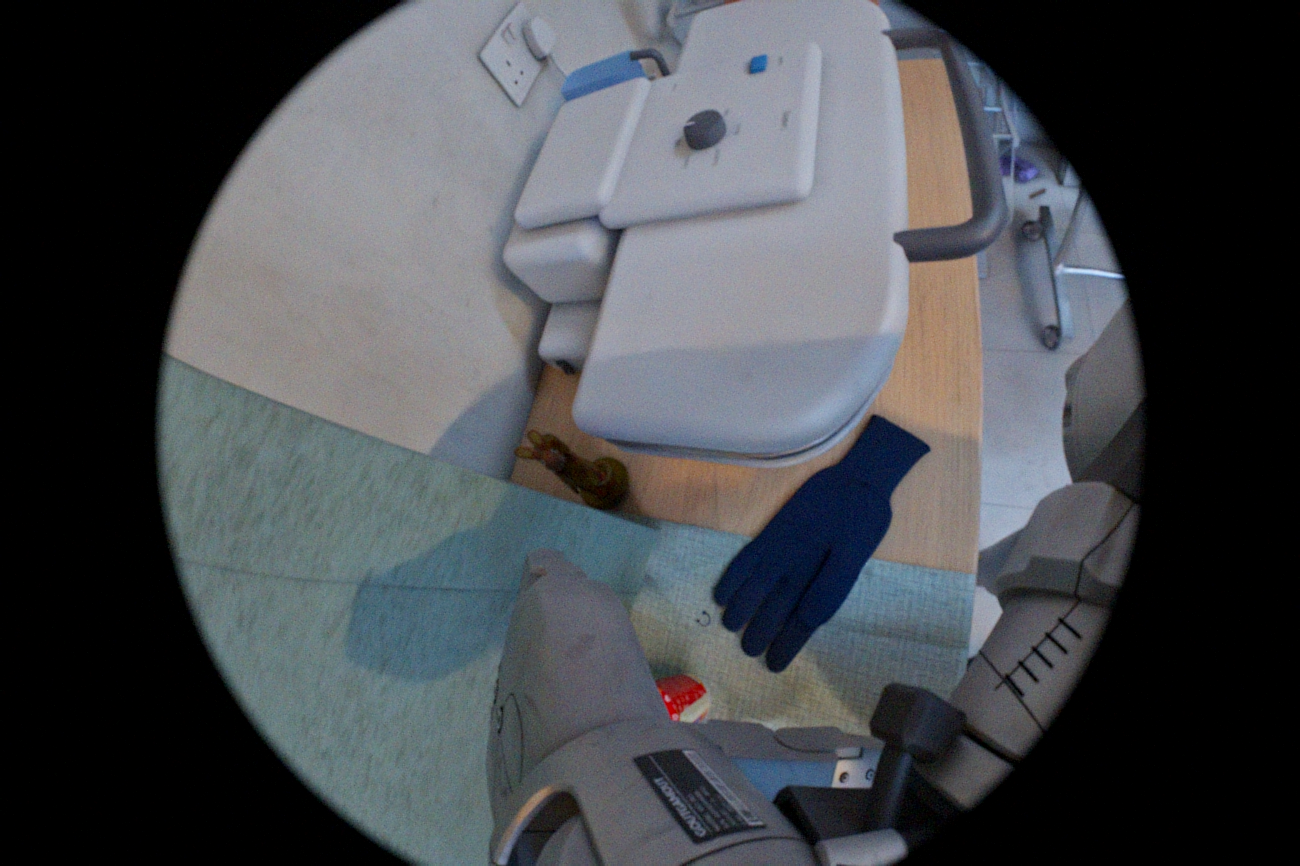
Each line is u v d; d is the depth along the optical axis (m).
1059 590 0.062
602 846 0.056
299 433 0.162
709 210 0.379
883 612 0.367
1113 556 0.054
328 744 0.191
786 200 0.348
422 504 0.219
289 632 0.171
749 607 0.410
